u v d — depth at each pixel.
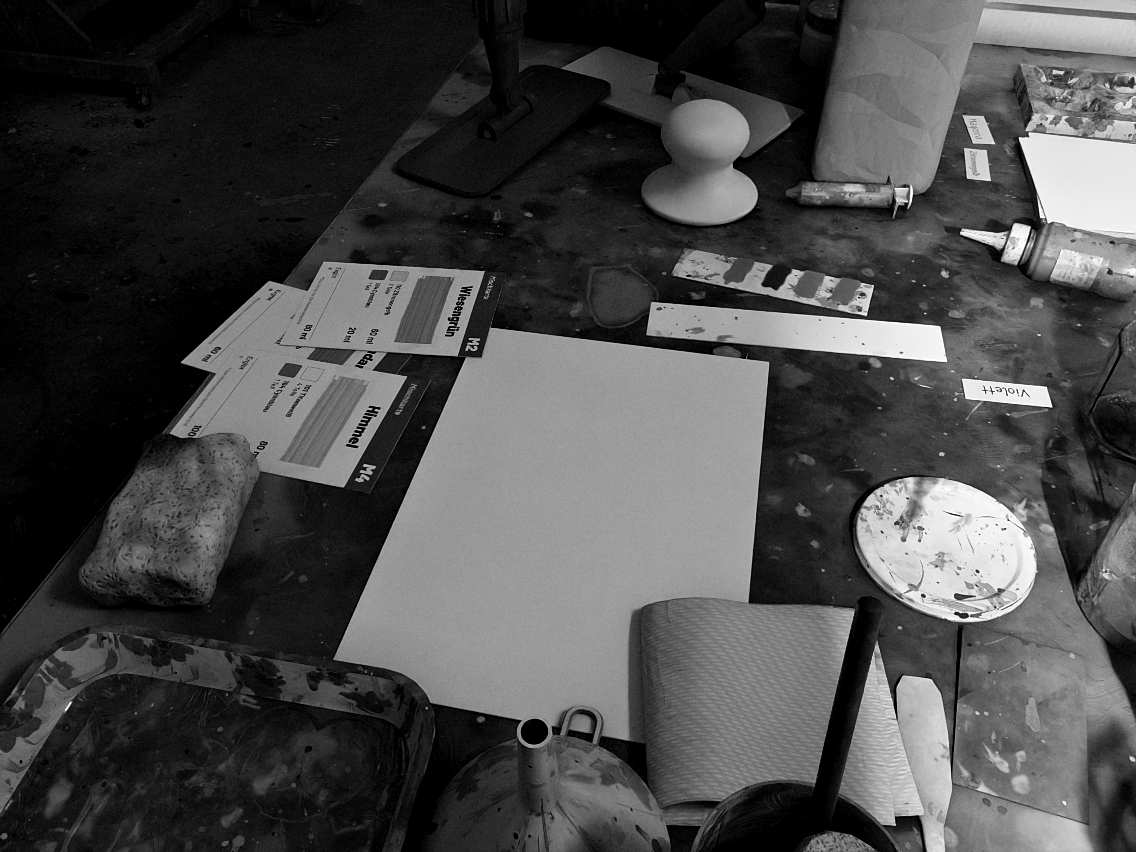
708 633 0.470
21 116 2.543
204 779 0.442
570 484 0.572
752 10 0.832
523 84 0.939
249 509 0.563
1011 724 0.455
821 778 0.311
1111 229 0.744
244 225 2.142
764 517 0.553
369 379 0.643
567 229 0.775
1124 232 0.749
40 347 1.839
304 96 2.605
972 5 0.687
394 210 0.799
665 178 0.794
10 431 1.673
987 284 0.713
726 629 0.472
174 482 0.529
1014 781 0.436
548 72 0.956
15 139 2.450
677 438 0.599
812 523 0.549
